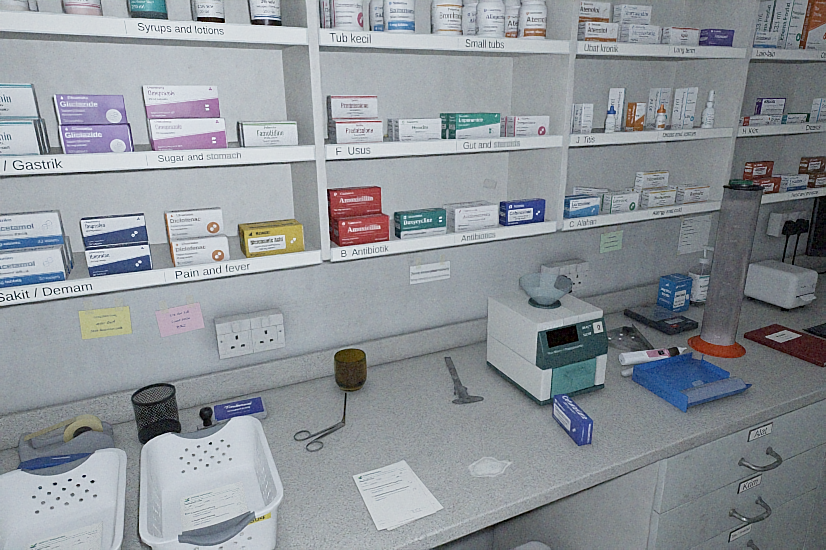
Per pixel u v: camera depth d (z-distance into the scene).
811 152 1.890
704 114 1.496
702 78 1.576
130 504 0.967
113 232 0.960
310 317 1.353
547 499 1.001
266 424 1.196
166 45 1.056
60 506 0.934
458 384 1.352
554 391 1.254
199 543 0.775
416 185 1.375
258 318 1.248
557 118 1.278
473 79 1.365
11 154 0.844
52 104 1.010
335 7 1.005
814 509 1.496
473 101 1.382
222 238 1.012
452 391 1.325
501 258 1.563
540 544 1.493
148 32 0.864
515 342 1.299
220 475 1.033
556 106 1.276
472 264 1.524
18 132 0.841
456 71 1.340
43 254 0.896
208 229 1.026
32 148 0.853
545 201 1.318
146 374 1.218
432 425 1.189
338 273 1.355
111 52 1.028
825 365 1.447
